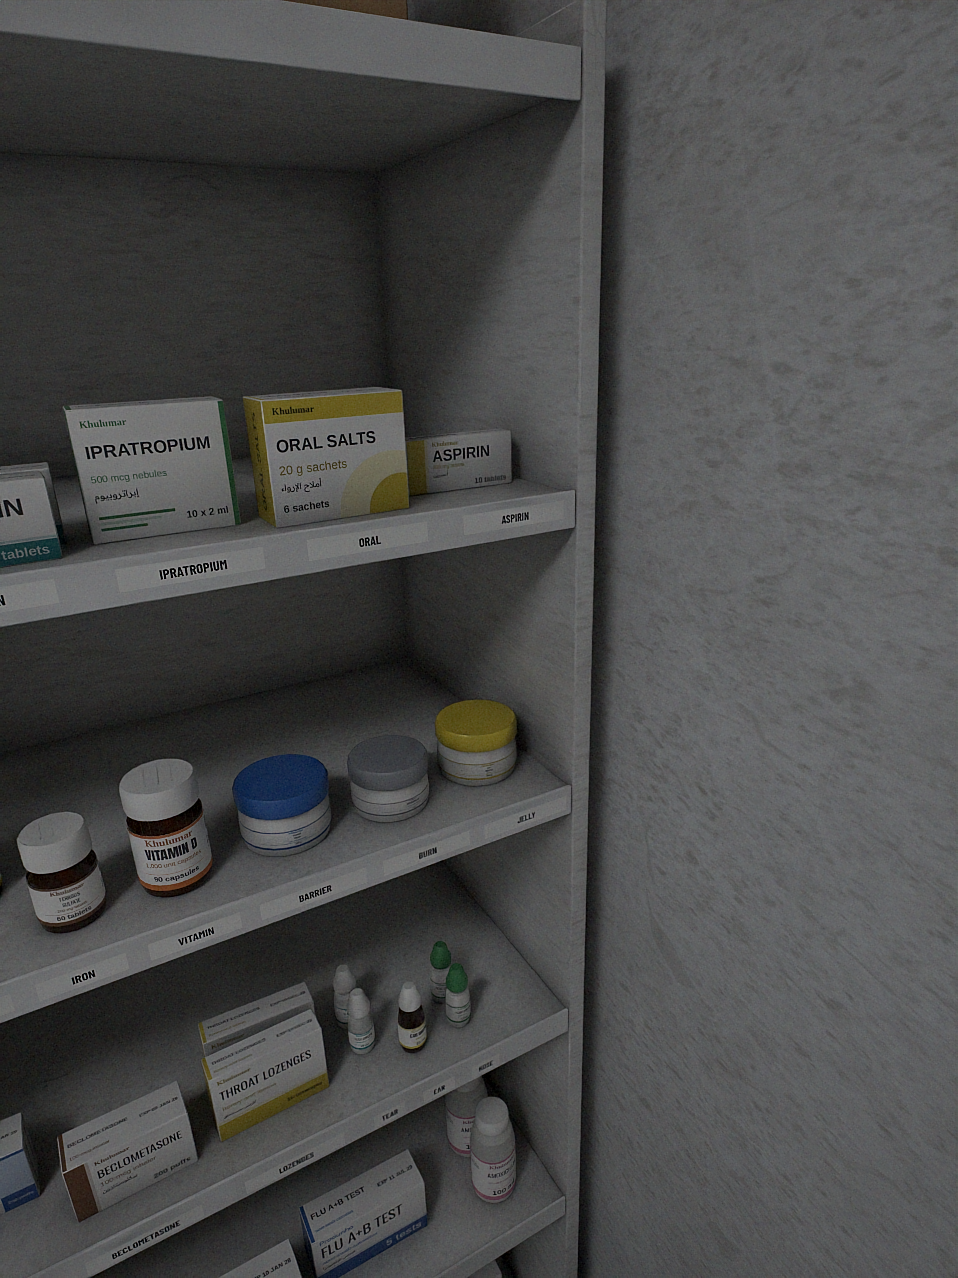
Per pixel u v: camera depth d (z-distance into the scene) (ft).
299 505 1.753
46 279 2.270
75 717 2.680
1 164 2.144
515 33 2.136
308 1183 3.046
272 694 2.953
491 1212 2.929
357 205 2.619
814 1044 1.934
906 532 1.455
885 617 1.528
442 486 2.059
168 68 1.487
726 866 2.082
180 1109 2.130
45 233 2.237
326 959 2.871
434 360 2.515
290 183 2.502
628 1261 3.053
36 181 2.191
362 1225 2.718
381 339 2.795
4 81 1.535
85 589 1.505
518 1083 3.149
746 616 1.841
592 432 1.959
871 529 1.516
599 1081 2.956
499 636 2.514
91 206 2.269
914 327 1.366
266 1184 2.202
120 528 1.666
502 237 2.050
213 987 2.764
